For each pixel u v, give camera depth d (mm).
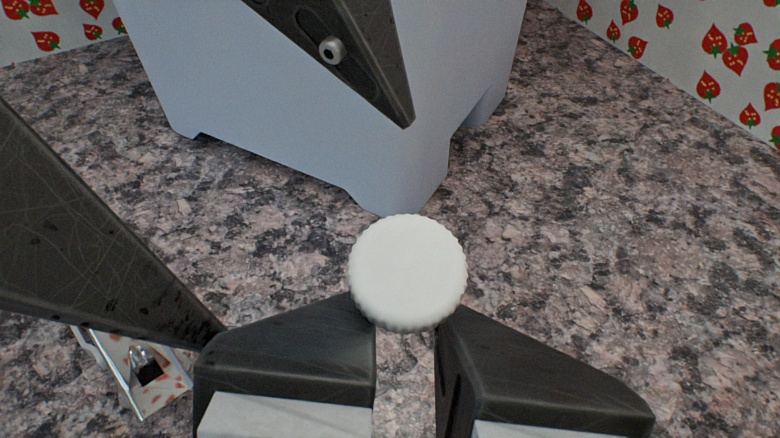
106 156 484
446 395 107
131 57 588
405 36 305
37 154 80
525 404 82
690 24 492
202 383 81
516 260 396
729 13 458
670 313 364
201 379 81
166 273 94
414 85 332
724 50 473
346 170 407
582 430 83
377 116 351
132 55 591
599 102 514
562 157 466
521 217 423
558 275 386
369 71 131
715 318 360
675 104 509
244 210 436
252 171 466
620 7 552
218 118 448
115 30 611
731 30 462
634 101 514
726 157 460
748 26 448
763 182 440
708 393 327
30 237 80
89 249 85
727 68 477
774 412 319
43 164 81
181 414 328
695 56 499
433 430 317
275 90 386
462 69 381
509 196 438
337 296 128
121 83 557
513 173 455
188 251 410
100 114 524
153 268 92
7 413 332
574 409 82
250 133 439
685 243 402
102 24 601
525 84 536
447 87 369
